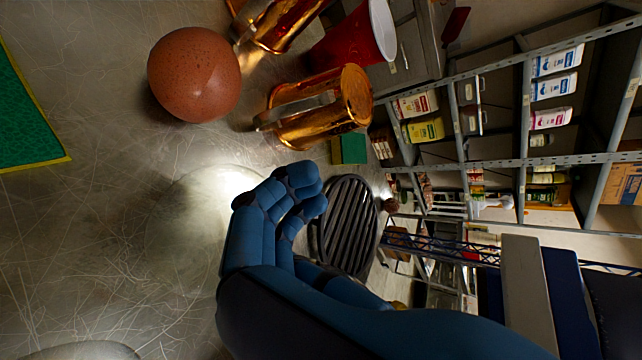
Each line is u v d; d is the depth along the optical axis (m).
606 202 1.252
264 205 0.093
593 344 0.247
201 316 0.164
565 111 1.082
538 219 3.835
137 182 0.139
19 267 0.103
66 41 0.118
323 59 0.266
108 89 0.131
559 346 0.261
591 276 0.291
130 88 0.139
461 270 1.603
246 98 0.207
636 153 1.017
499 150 1.737
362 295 0.075
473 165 1.475
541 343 0.258
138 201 0.139
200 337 0.163
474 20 1.279
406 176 2.452
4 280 0.099
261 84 0.222
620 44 0.960
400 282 2.840
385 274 2.466
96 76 0.127
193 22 0.172
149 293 0.140
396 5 1.017
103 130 0.128
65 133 0.116
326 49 0.256
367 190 0.374
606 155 1.078
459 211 3.760
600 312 0.260
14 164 0.091
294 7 0.181
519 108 1.397
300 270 0.106
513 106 1.457
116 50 0.135
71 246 0.116
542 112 1.149
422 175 1.963
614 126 0.992
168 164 0.153
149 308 0.140
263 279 0.051
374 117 2.105
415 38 1.071
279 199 0.101
